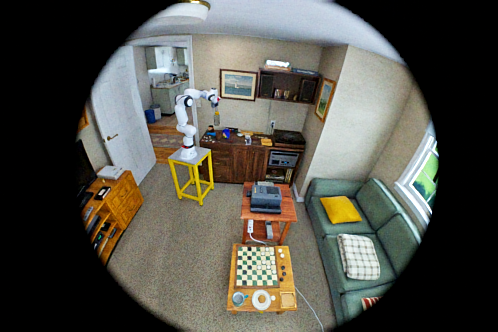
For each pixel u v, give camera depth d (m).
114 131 1.823
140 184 2.465
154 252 1.644
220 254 1.737
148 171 2.713
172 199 2.302
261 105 2.346
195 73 2.080
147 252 1.629
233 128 2.502
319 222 1.760
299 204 2.477
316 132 2.007
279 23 1.046
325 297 1.439
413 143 1.510
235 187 2.649
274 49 1.917
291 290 1.146
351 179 2.273
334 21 0.748
